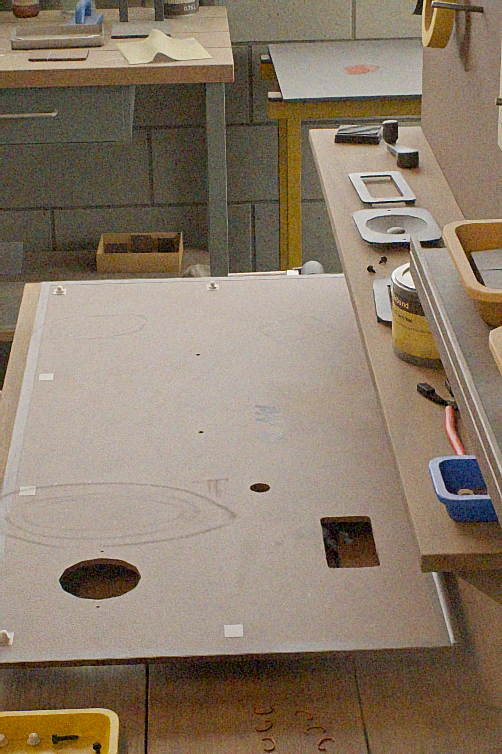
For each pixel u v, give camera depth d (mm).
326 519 1914
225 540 1867
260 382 2245
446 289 1224
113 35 3791
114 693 1683
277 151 4273
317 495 1959
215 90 3623
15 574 1807
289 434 2103
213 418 2148
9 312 3860
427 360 1799
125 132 3662
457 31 2253
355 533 1965
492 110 2013
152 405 2185
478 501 1476
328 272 4409
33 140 3654
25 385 2245
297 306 2486
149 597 1762
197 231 4349
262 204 4327
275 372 2274
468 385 1046
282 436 2098
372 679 1698
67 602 1755
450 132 2342
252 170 4290
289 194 3809
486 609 1812
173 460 2044
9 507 1941
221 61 3591
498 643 1753
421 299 1245
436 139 2476
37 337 2392
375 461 2034
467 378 1054
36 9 4001
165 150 4260
